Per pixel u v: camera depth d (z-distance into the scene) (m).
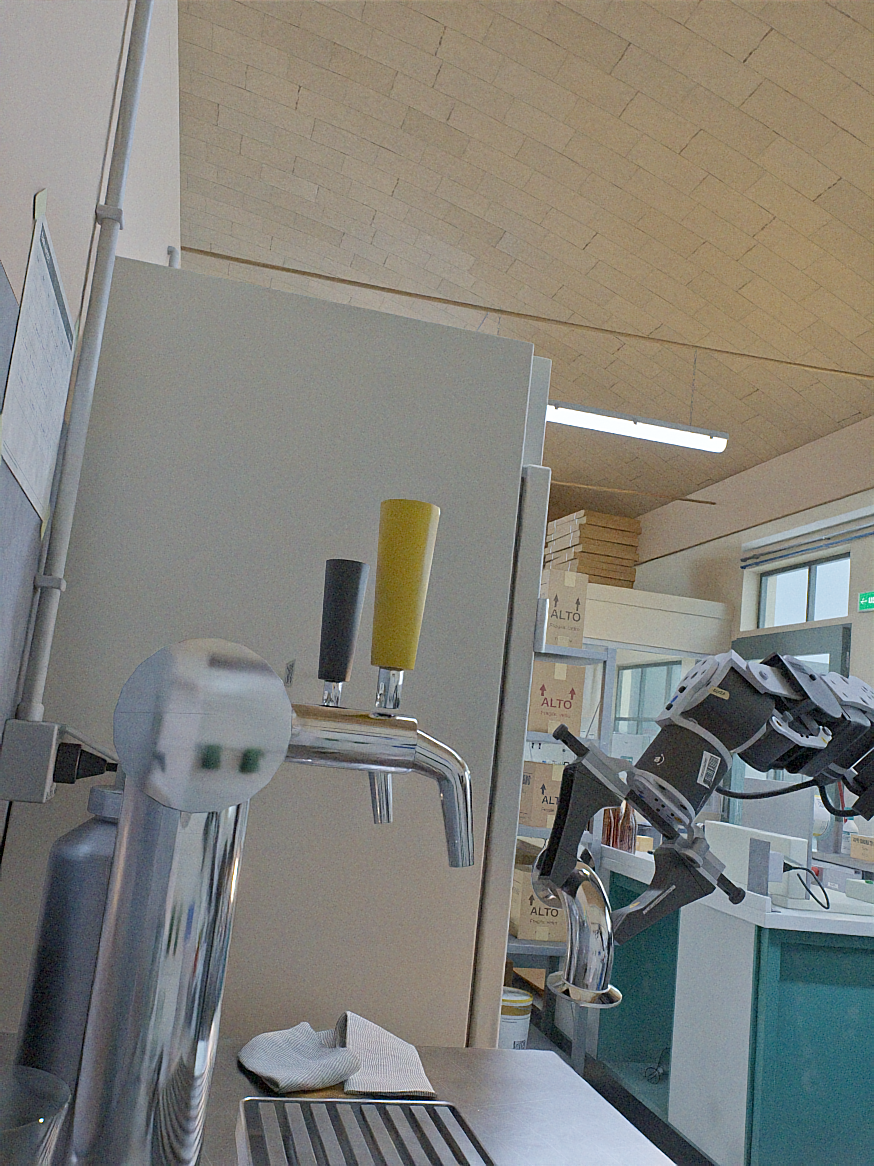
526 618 1.301
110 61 1.102
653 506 9.974
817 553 7.337
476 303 8.101
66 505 1.092
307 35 5.773
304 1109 0.800
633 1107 3.840
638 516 10.373
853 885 3.158
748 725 0.748
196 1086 0.577
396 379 1.294
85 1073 0.570
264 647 1.213
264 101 6.463
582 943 0.676
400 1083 0.933
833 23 4.530
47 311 0.926
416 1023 1.205
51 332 0.960
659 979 3.840
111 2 1.060
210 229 8.292
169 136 1.893
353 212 7.449
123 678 1.170
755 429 7.805
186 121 6.877
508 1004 3.817
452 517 1.291
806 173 5.372
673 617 8.176
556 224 6.701
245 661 0.469
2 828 1.112
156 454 1.210
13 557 0.939
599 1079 4.122
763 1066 2.786
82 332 1.161
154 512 1.201
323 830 1.205
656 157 5.744
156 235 1.901
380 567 0.547
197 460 1.221
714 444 5.351
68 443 1.102
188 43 6.091
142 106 1.430
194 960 0.576
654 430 5.270
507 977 4.281
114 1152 0.553
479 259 7.469
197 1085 0.578
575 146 5.927
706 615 8.228
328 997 1.184
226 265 8.869
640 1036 3.795
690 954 3.207
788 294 6.290
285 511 1.239
